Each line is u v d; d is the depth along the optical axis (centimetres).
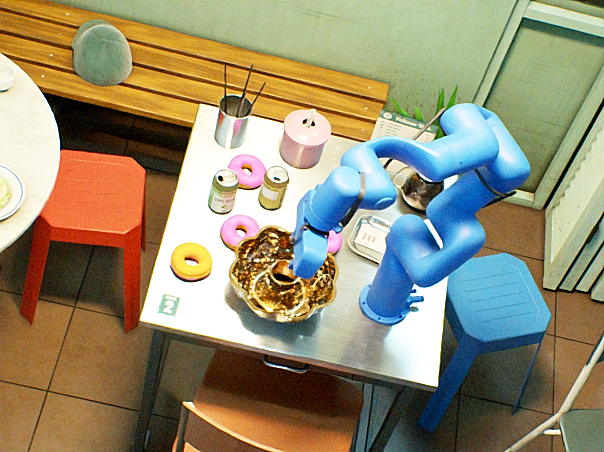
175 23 390.0
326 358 295.1
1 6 383.1
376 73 395.3
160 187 411.2
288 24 384.1
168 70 381.7
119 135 420.8
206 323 294.1
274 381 323.7
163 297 295.9
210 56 388.5
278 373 325.4
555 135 416.2
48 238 342.6
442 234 278.4
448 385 360.8
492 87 403.0
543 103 405.6
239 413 316.1
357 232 319.3
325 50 390.5
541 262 425.4
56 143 317.1
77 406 357.8
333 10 377.3
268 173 311.1
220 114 319.7
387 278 293.2
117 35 372.0
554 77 396.1
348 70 395.9
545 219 437.5
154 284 297.7
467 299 352.4
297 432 316.2
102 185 350.1
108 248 392.5
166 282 298.7
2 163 309.8
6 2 384.5
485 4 367.8
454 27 376.3
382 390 381.9
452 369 356.4
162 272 300.2
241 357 326.0
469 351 349.3
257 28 387.1
